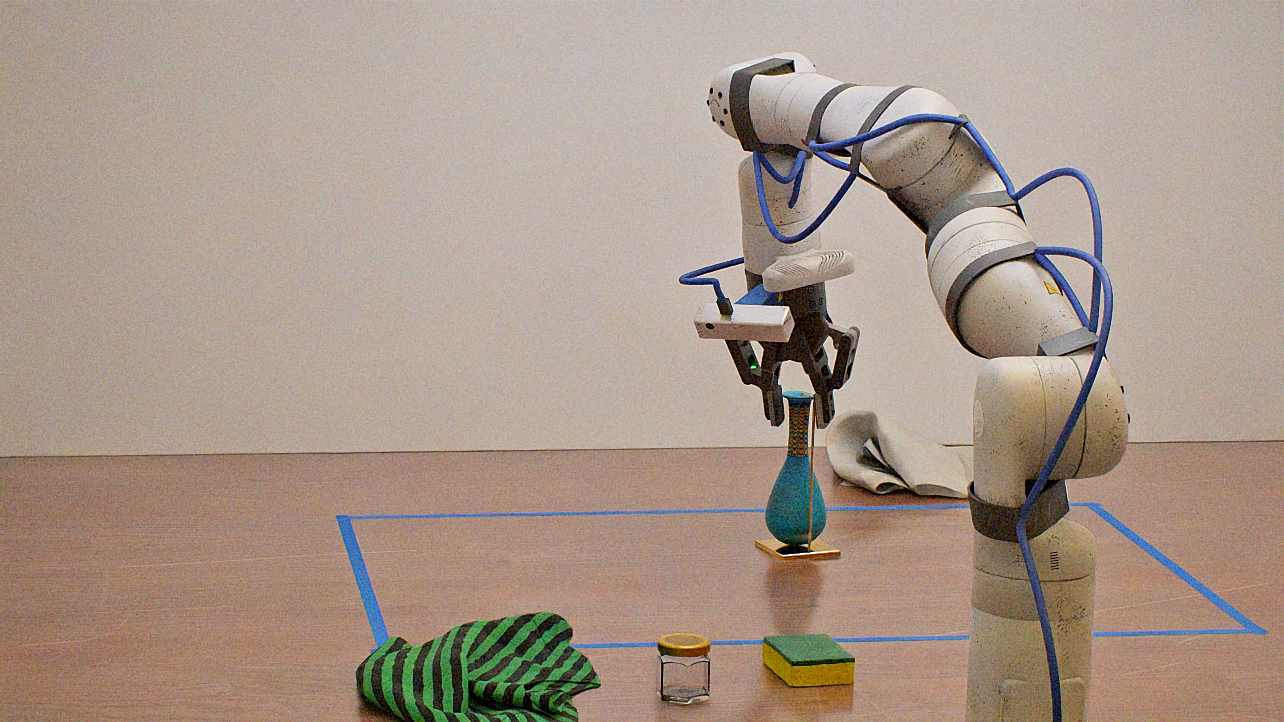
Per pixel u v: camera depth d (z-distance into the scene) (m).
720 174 3.559
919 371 3.640
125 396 3.501
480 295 3.542
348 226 3.504
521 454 3.564
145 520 3.224
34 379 3.482
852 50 3.556
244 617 2.876
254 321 3.508
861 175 2.718
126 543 3.131
